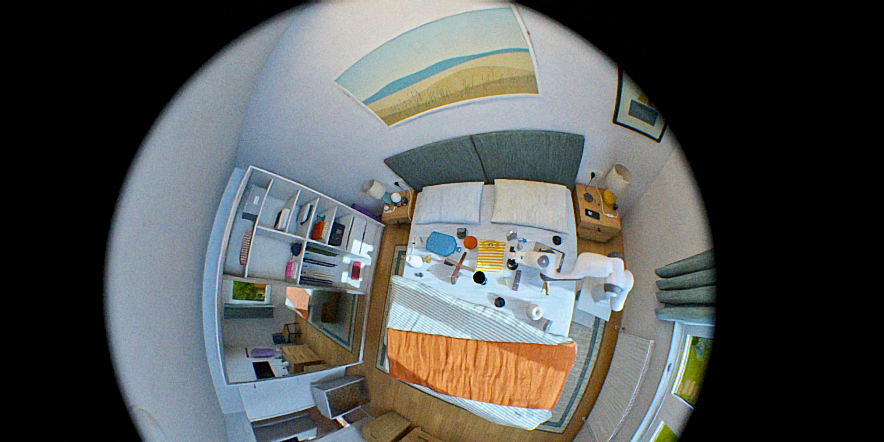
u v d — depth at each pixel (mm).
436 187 1491
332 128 909
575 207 965
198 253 782
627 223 719
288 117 670
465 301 1316
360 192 2086
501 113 598
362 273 2785
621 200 626
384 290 2629
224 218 1201
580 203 853
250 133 670
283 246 2004
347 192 2101
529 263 783
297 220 1924
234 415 1255
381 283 2676
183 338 477
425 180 1533
